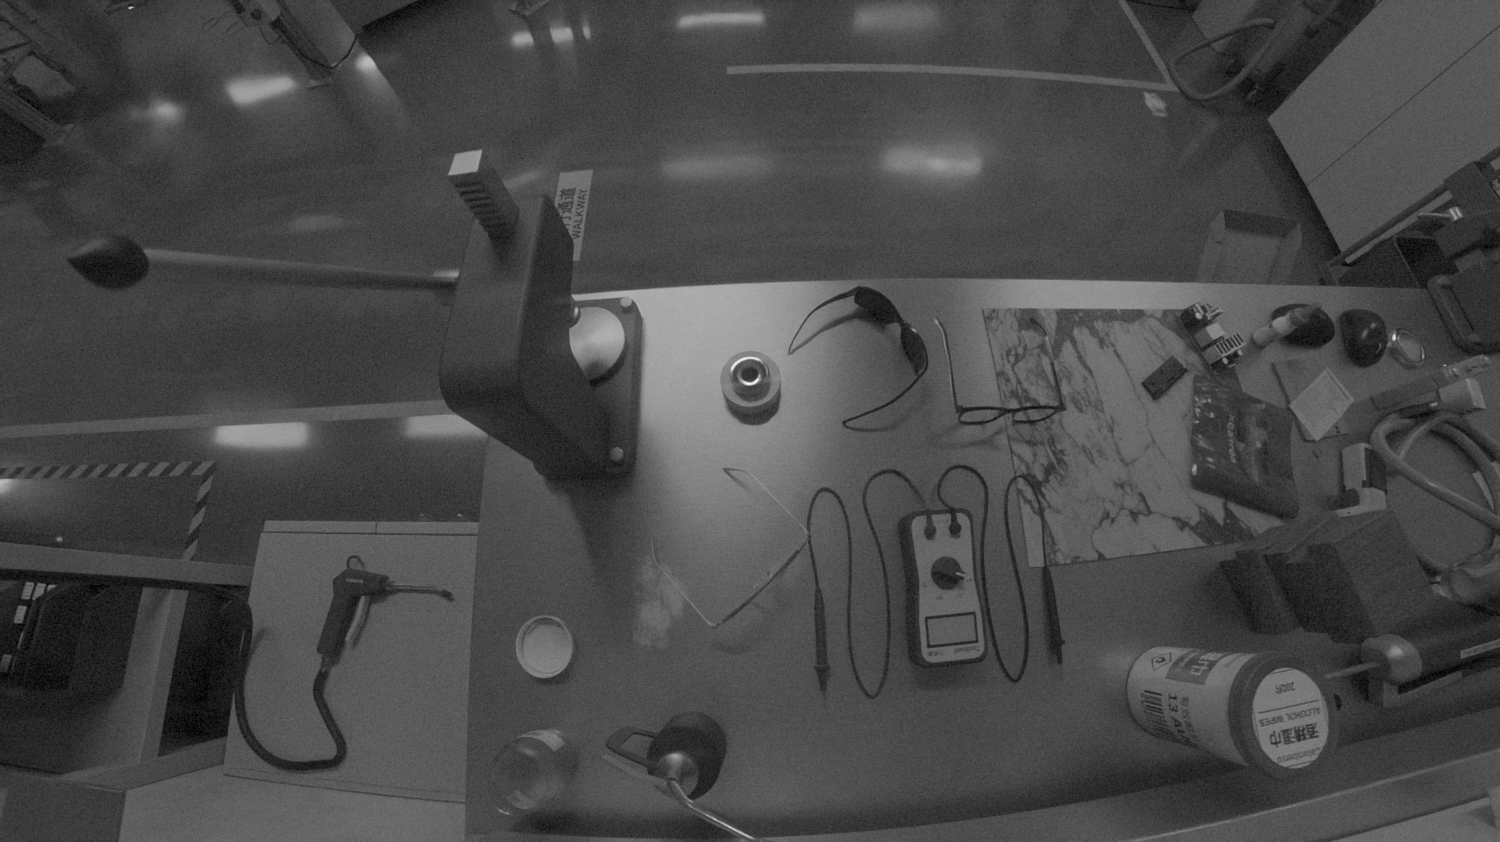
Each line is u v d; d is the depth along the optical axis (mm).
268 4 1736
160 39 2415
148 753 585
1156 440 624
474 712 527
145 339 1672
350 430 1535
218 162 1994
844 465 621
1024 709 526
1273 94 2091
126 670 613
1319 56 1749
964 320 685
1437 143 1315
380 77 2135
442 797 650
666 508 606
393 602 743
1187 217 1807
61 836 293
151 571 626
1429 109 1322
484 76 2095
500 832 455
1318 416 631
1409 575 409
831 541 592
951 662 510
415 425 1540
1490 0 1111
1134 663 536
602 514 604
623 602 570
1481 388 649
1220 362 640
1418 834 337
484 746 515
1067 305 693
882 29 2159
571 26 2201
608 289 1691
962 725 523
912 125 1939
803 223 1771
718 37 2139
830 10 2209
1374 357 648
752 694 538
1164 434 627
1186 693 438
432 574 759
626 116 1968
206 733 823
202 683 835
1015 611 562
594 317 642
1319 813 371
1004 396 646
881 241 1745
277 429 1538
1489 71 1147
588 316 642
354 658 713
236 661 805
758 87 2015
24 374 1631
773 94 1999
